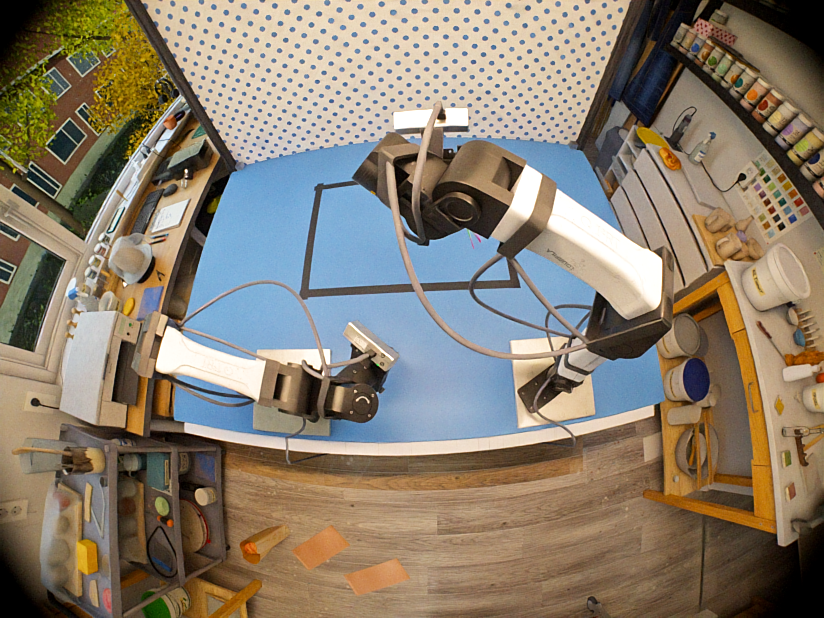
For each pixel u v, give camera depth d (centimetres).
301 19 52.1
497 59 67.0
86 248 89.4
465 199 23.4
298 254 82.4
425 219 30.3
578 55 60.5
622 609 86.9
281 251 83.3
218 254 85.0
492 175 23.2
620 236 23.8
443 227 28.2
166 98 123.9
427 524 122.0
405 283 77.2
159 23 40.2
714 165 101.8
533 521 118.1
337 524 123.0
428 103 84.3
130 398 73.0
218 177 163.0
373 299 76.0
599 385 64.4
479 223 26.3
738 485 77.1
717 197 99.4
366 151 97.3
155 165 126.8
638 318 24.8
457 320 72.9
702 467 94.4
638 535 104.9
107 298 88.0
